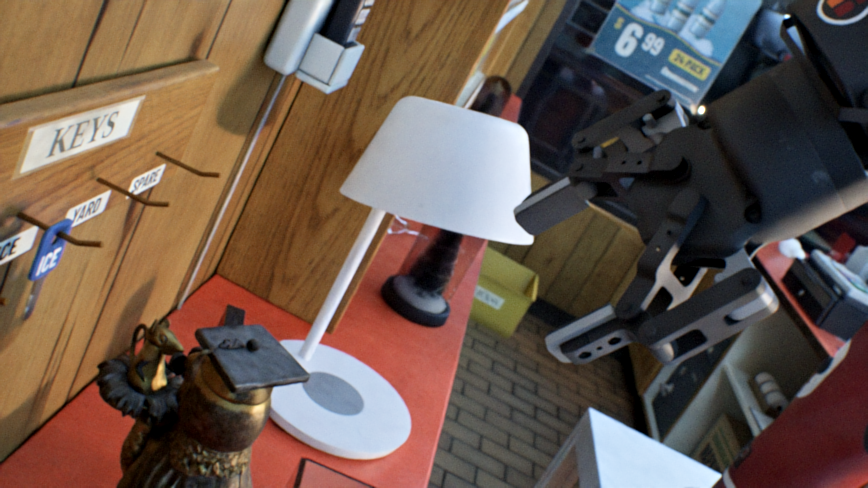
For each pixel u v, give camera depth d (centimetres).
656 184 41.1
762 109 36.3
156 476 50.0
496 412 307.1
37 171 41.2
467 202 75.1
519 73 380.8
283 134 99.0
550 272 406.3
